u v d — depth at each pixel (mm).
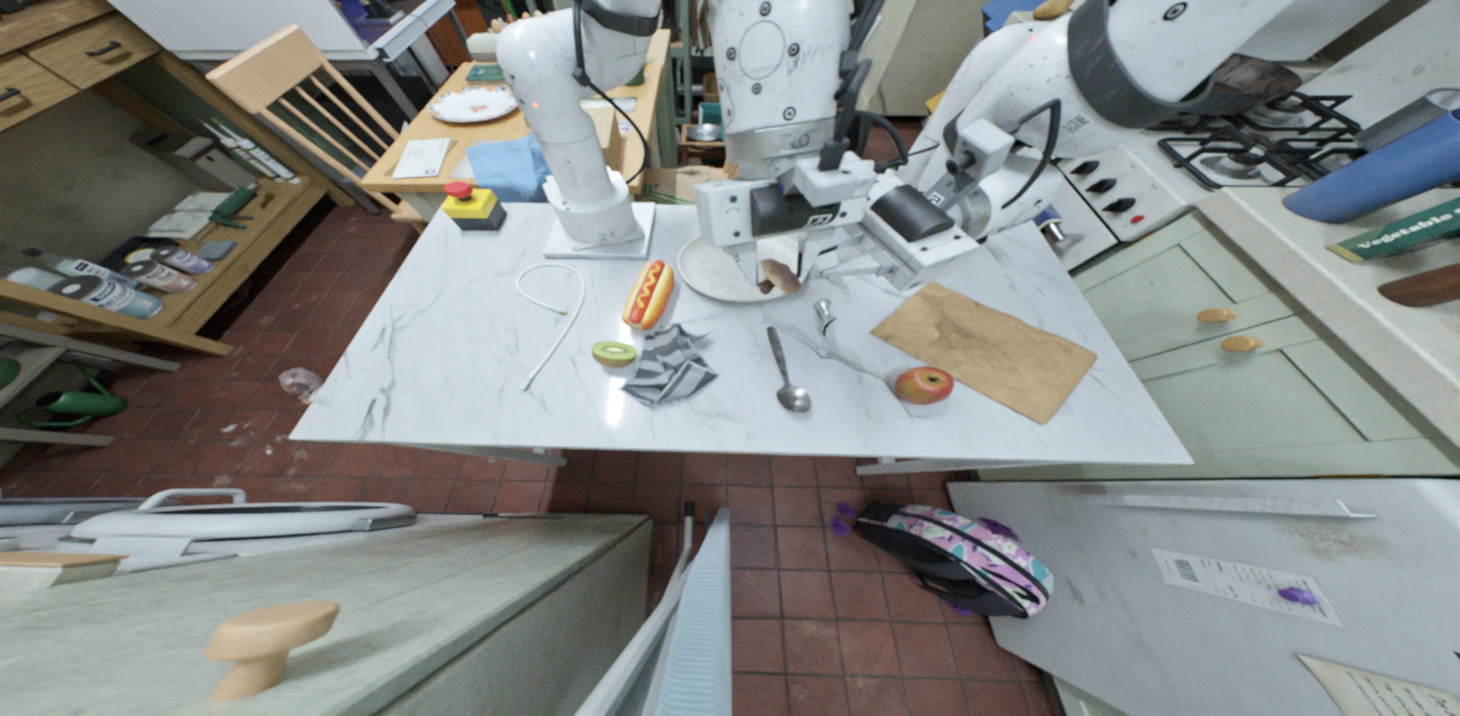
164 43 1135
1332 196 491
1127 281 705
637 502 1137
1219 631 526
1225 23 184
